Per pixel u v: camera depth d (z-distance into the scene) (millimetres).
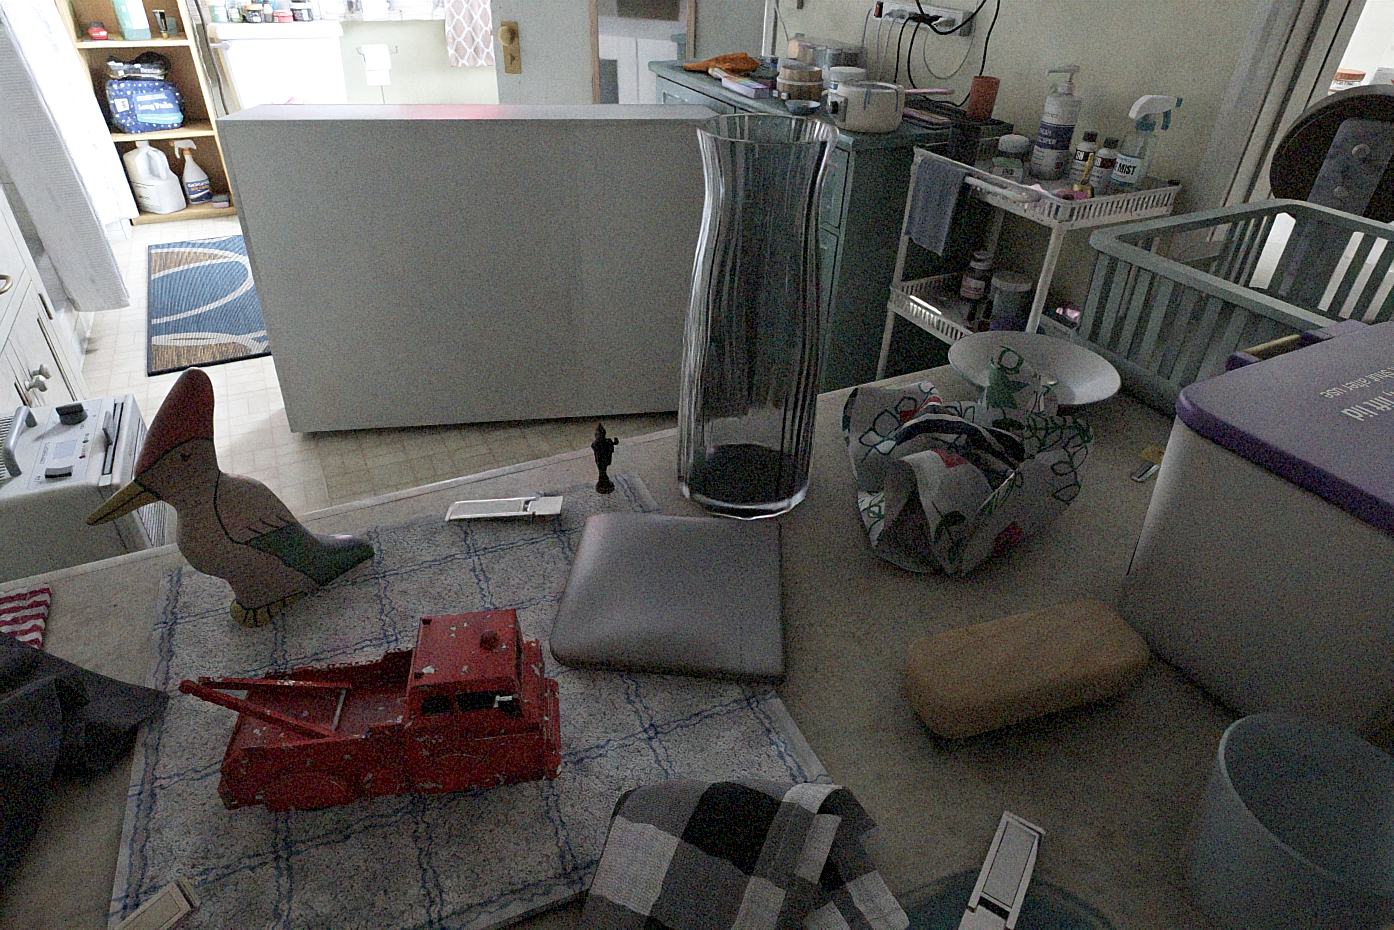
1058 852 309
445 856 295
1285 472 310
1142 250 575
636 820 287
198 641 376
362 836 300
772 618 386
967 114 1889
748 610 392
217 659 367
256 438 2204
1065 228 1477
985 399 539
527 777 312
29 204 2391
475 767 303
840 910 273
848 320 1986
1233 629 351
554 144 1946
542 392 2237
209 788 314
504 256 2050
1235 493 332
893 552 443
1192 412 338
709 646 368
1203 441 338
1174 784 336
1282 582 326
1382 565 292
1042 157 1724
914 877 300
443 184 1948
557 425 2307
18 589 400
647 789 298
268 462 2113
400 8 3858
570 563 428
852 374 2087
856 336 2025
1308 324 481
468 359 2160
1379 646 303
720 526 441
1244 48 1423
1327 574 310
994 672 335
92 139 3133
